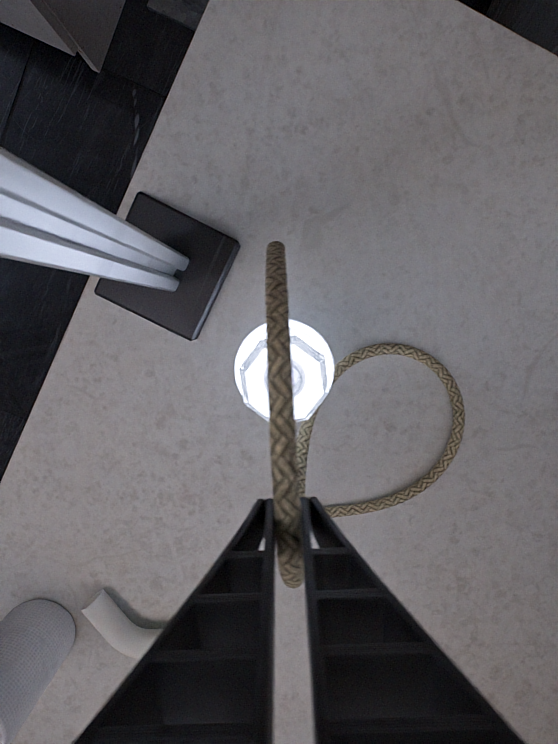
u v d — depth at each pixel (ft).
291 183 0.848
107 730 0.216
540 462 0.913
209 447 0.913
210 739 0.212
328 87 0.826
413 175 0.845
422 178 0.845
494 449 0.910
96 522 0.934
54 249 0.384
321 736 0.209
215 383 0.896
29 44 3.347
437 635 0.962
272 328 0.385
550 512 0.926
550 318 0.877
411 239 0.859
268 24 0.813
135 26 3.328
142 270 0.615
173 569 0.946
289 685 0.979
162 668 0.252
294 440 0.359
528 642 0.963
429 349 0.885
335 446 0.911
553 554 0.938
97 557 0.944
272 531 0.353
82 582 0.951
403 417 0.903
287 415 0.358
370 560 0.941
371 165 0.843
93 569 0.947
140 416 0.905
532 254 0.862
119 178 3.463
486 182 0.846
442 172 0.844
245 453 0.914
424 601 0.952
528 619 0.956
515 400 0.897
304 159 0.842
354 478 0.919
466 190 0.848
